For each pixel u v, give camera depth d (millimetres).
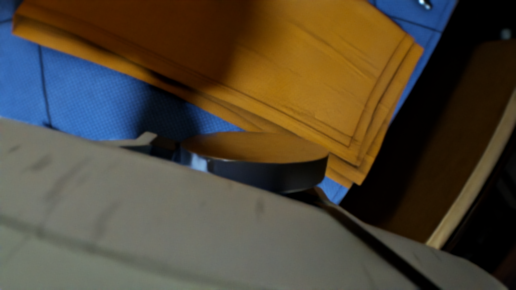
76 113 156
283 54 151
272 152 98
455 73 248
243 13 137
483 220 1397
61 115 154
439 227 224
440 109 257
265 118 163
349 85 169
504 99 184
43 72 138
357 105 174
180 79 146
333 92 167
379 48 164
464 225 227
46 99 146
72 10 114
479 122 206
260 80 154
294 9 142
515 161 1272
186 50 140
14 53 125
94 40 126
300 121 167
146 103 164
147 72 148
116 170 51
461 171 215
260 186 89
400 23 165
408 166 280
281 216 59
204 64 146
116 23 125
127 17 125
